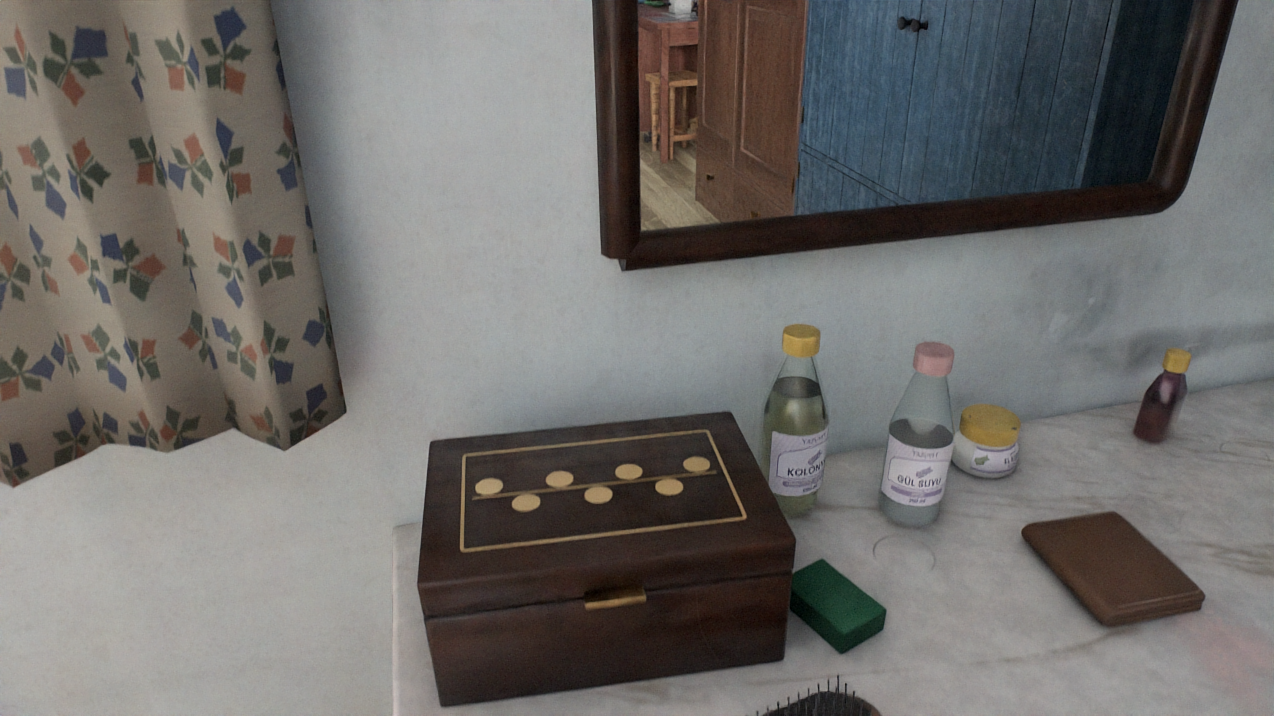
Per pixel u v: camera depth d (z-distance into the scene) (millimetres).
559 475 627
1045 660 605
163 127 526
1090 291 853
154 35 495
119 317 550
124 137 520
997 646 619
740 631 589
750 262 742
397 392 717
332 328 677
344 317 676
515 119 637
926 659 610
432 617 543
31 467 589
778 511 585
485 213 665
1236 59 768
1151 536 722
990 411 812
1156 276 866
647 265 683
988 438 784
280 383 601
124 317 551
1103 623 626
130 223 538
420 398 725
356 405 713
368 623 822
